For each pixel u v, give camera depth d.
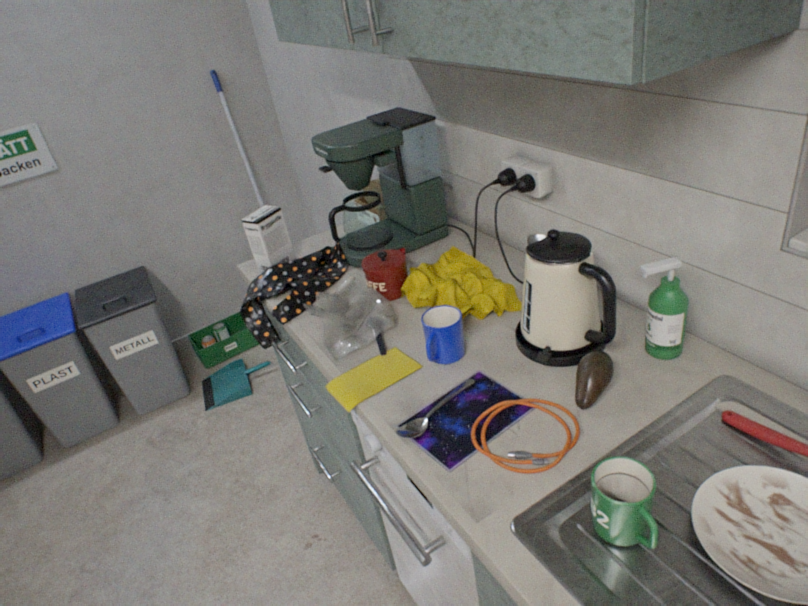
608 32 0.638
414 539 1.069
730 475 0.832
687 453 0.899
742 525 0.777
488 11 0.788
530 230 1.447
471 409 1.049
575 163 1.219
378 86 1.838
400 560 1.521
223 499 2.138
